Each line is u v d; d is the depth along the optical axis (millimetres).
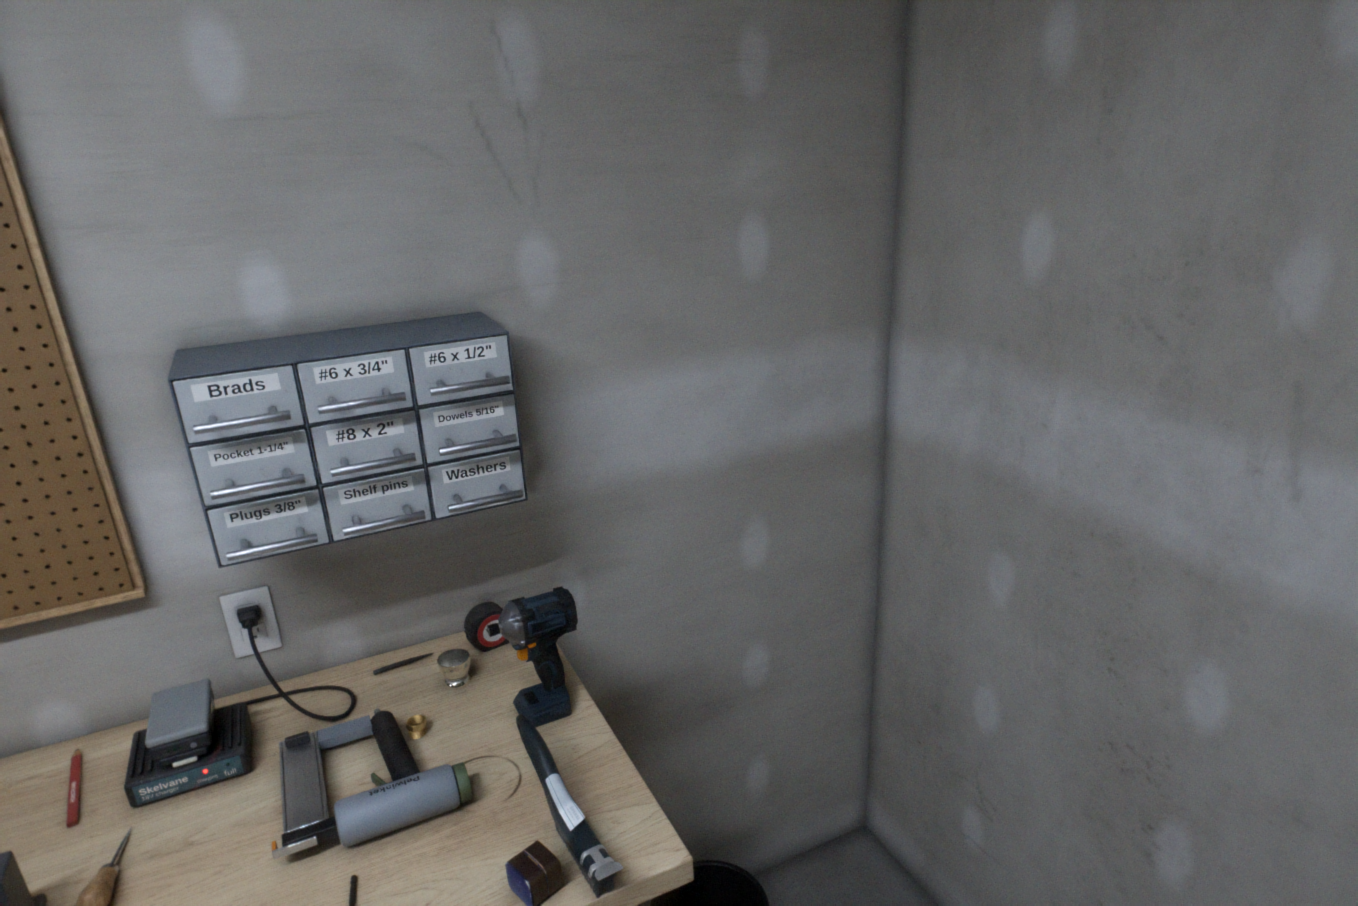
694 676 1812
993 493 1577
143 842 1095
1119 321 1271
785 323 1633
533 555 1549
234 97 1134
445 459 1237
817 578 1881
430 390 1153
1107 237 1262
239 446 1108
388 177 1247
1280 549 1122
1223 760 1257
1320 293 1020
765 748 1977
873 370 1766
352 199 1235
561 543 1567
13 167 1040
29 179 1067
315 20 1147
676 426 1598
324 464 1163
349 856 1061
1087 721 1479
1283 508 1108
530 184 1340
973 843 1834
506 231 1346
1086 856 1543
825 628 1941
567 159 1353
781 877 2089
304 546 1186
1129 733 1402
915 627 1871
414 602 1475
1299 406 1066
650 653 1740
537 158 1332
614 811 1114
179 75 1101
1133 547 1326
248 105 1144
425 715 1312
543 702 1283
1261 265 1075
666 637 1745
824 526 1842
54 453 1147
